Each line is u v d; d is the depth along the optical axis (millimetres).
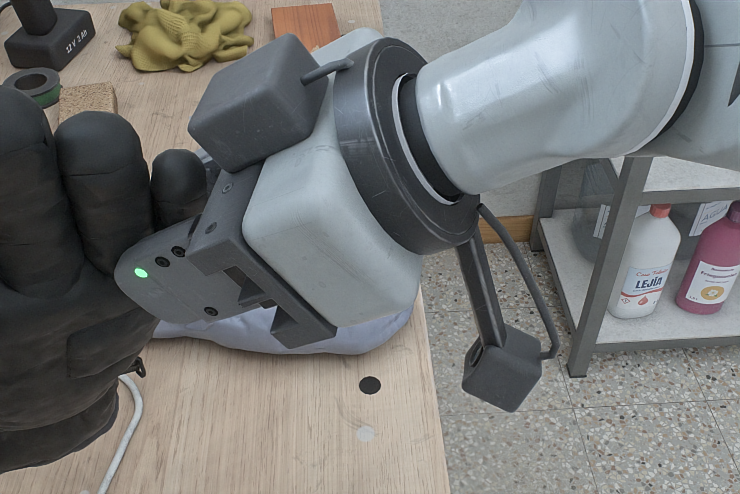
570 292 1728
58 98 942
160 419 602
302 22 1051
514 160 210
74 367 311
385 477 563
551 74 195
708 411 1631
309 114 225
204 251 219
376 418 601
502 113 202
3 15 1115
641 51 176
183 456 578
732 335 1634
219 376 632
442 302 1870
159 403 613
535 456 1556
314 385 625
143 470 569
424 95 214
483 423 1615
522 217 1971
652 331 1641
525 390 279
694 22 185
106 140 216
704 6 185
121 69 998
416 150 219
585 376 1697
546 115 199
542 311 266
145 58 988
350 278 218
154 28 979
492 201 1936
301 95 224
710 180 1339
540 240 1971
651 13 174
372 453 578
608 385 1683
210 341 660
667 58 177
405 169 215
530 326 1811
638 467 1535
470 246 251
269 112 218
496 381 279
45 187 219
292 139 224
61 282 265
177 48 977
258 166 235
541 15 203
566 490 1500
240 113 220
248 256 219
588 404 1647
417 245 226
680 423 1610
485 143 209
